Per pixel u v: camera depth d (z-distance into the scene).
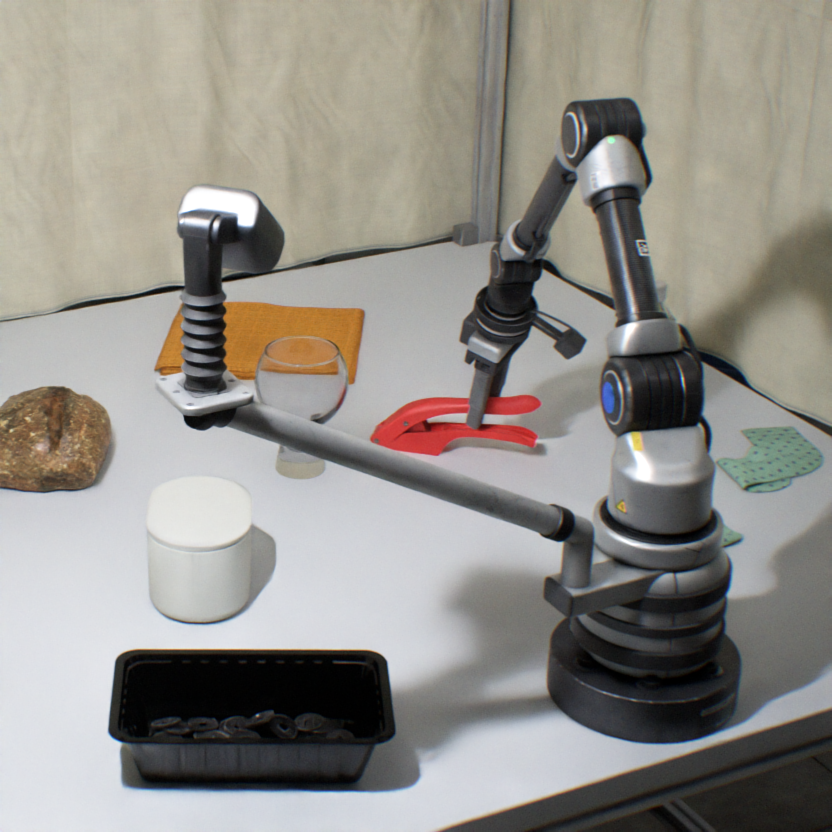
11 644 1.959
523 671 1.905
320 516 2.193
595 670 1.820
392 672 1.906
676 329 1.775
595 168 1.817
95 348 2.624
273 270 3.076
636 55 2.602
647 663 1.779
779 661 1.916
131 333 2.669
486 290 2.205
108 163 2.702
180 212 1.483
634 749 1.786
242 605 2.001
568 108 1.849
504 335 2.171
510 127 2.911
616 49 2.636
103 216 2.733
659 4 2.517
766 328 2.442
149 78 2.684
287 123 2.791
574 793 1.739
